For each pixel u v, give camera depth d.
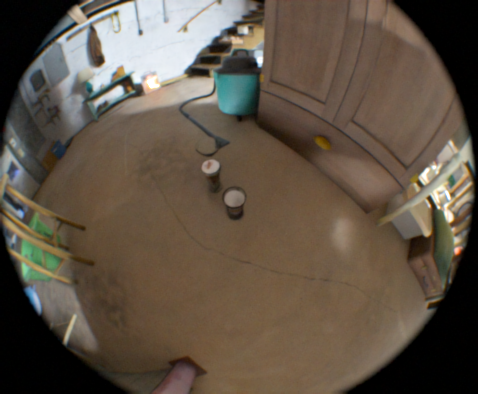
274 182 0.654
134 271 0.401
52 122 0.726
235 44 1.488
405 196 0.349
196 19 1.298
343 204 0.571
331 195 0.604
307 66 0.394
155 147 0.827
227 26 1.694
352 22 0.124
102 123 1.252
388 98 0.213
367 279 0.336
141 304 0.321
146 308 0.315
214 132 0.889
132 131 0.986
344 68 0.284
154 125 1.001
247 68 0.652
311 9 0.180
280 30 0.343
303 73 0.430
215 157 0.753
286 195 0.612
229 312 0.342
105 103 1.326
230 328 0.302
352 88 0.311
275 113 0.700
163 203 0.592
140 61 1.391
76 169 0.761
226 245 0.492
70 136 1.186
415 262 0.226
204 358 0.207
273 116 0.725
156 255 0.454
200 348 0.238
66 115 0.929
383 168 0.350
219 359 0.209
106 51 0.833
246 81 0.684
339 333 0.216
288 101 0.589
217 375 0.148
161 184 0.654
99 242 0.446
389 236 0.426
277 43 0.407
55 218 0.262
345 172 0.533
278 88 0.580
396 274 0.285
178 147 0.813
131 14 0.587
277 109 0.672
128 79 1.479
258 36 1.562
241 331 0.294
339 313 0.280
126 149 0.841
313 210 0.564
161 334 0.254
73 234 0.431
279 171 0.693
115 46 0.882
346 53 0.237
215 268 0.440
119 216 0.541
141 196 0.612
